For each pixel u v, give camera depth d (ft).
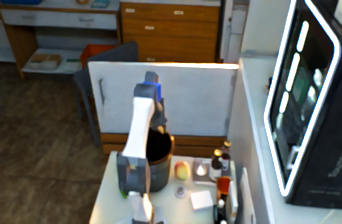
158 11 8.643
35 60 10.505
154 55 9.507
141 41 9.262
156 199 4.155
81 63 10.286
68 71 10.417
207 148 6.746
